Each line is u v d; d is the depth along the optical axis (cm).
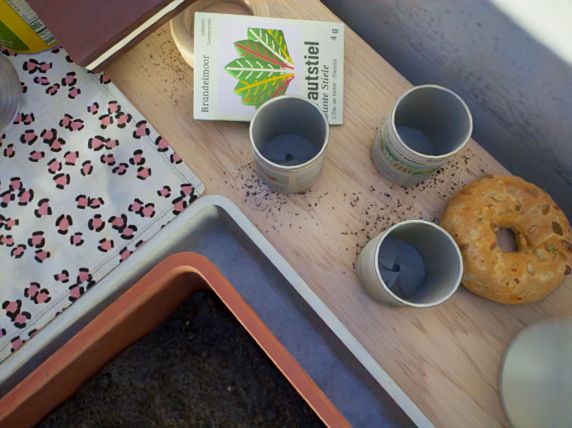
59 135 30.0
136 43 29.2
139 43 31.9
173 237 24.0
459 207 25.4
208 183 28.9
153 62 31.4
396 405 21.3
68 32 25.3
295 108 25.3
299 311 26.1
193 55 28.8
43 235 28.2
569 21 20.0
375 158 28.0
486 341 25.8
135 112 30.3
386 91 30.3
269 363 20.2
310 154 28.6
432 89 24.1
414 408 21.0
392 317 26.3
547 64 22.6
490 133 30.4
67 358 17.3
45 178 29.2
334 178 28.7
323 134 25.1
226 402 19.7
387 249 26.8
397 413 22.7
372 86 30.4
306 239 27.7
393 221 27.9
